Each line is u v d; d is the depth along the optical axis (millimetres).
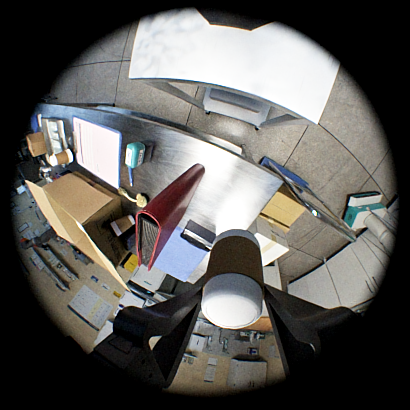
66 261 1854
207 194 342
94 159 379
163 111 1010
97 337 1069
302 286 1559
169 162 318
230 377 1194
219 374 1283
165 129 271
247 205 327
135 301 1791
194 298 78
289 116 267
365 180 755
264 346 1760
